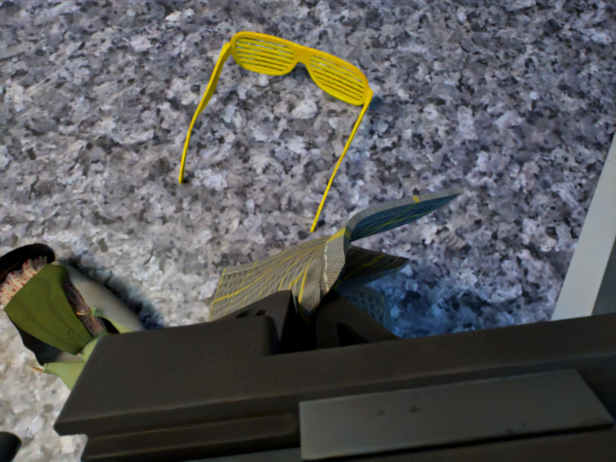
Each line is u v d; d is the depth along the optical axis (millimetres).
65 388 299
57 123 370
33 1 414
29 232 337
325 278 99
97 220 341
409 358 57
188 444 60
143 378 59
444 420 51
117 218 342
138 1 417
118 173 355
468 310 323
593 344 55
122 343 66
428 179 359
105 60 393
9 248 332
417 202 128
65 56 393
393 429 51
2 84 382
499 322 320
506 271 333
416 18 416
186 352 62
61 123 370
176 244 336
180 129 370
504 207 351
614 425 53
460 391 54
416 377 54
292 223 343
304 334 105
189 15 412
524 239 343
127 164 358
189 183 353
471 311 323
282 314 88
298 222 344
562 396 52
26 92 380
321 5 419
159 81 386
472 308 323
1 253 331
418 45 405
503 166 364
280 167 360
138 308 319
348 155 365
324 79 390
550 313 323
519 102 386
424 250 338
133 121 372
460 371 54
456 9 421
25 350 307
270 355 60
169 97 381
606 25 418
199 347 63
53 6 413
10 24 404
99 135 367
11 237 335
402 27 412
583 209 352
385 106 382
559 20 419
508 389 54
